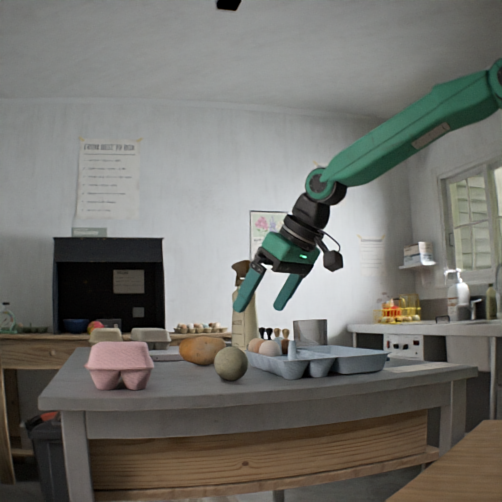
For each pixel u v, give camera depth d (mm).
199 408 783
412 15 2467
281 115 3872
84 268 3357
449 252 3630
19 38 2506
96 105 3508
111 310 3374
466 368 885
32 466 3023
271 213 3754
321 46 2885
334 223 3884
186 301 3529
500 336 2211
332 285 3823
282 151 3839
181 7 2417
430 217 3816
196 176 3645
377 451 898
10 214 3270
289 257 810
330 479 863
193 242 3588
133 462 784
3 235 3242
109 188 3471
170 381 908
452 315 3258
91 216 3416
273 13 2513
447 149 3575
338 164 780
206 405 755
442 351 2899
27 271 3263
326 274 3820
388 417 911
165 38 2735
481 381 2959
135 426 753
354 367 917
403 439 914
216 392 775
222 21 2584
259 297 3667
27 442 2758
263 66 3155
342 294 3837
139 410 758
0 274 3209
